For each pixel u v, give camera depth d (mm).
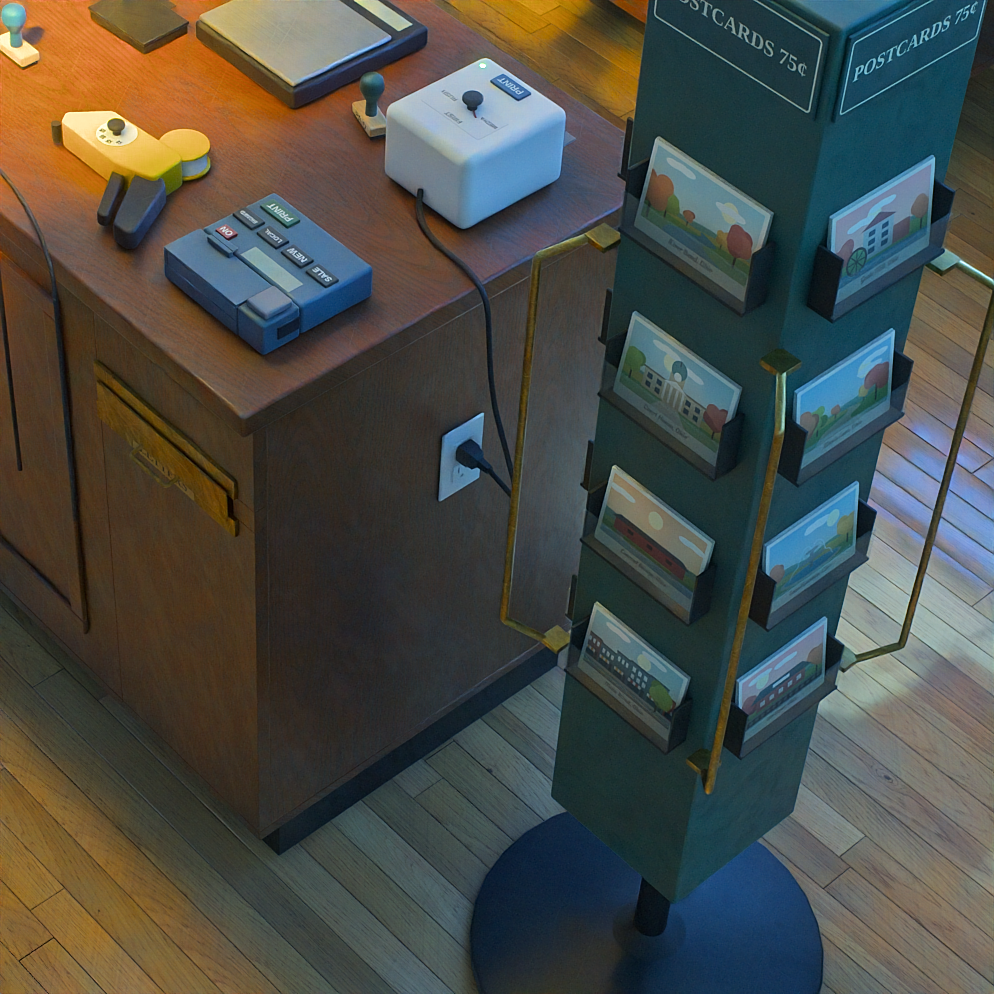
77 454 3136
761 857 3408
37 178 2950
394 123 2910
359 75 3119
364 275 2793
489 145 2864
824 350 2402
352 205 2948
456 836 3431
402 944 3299
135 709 3396
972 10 2210
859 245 2299
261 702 3084
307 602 3026
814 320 2349
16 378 3170
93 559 3258
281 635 3027
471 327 2935
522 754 3542
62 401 2979
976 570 3855
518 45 4785
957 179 4564
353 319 2803
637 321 2474
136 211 2863
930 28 2173
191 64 3131
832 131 2163
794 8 2105
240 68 3112
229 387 2711
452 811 3462
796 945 3305
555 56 4767
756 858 3405
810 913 3349
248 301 2728
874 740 3599
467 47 3192
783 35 2124
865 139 2215
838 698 3652
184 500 2960
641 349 2484
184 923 3303
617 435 2604
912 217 2342
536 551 3371
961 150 4629
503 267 2883
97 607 3326
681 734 2766
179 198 2939
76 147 2971
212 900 3332
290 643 3053
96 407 3026
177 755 3359
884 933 3358
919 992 3294
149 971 3246
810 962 3291
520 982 3237
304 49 3097
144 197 2882
